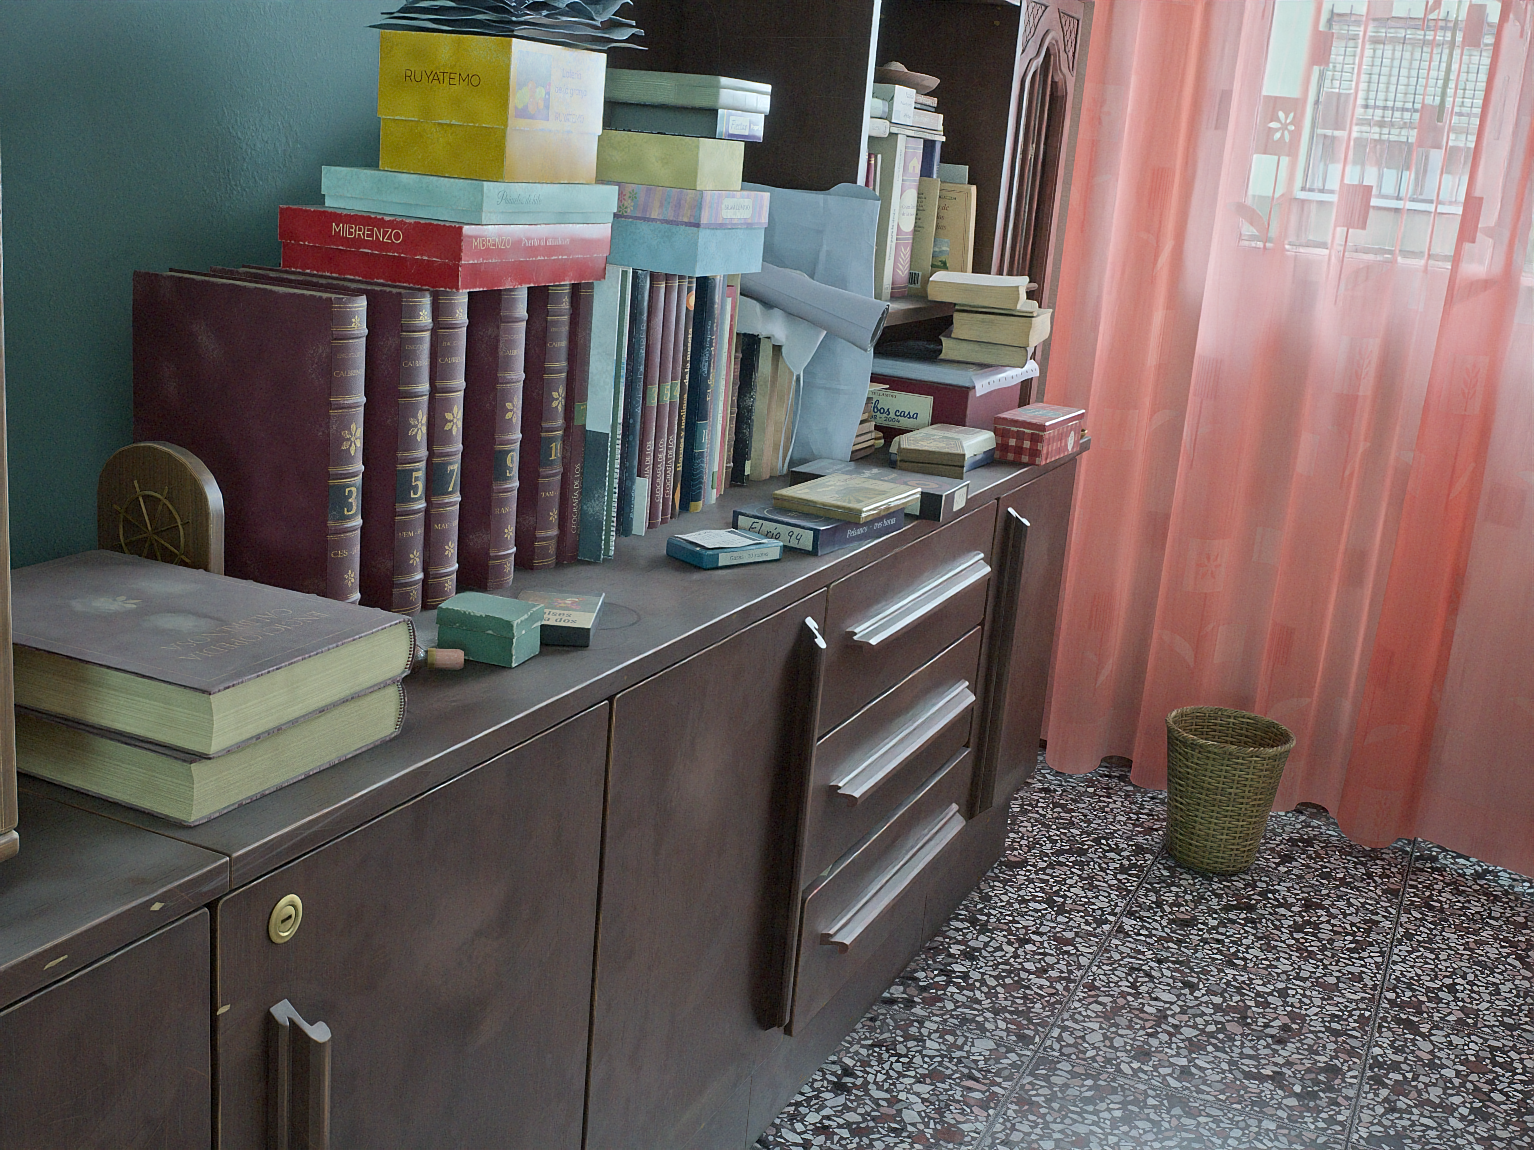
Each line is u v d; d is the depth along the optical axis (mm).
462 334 1395
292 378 1278
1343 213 2836
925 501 1957
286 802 1016
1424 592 2842
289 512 1305
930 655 2133
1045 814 3047
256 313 1281
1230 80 2951
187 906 911
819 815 1859
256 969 996
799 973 1870
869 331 1968
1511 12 2679
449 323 1376
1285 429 3016
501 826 1229
